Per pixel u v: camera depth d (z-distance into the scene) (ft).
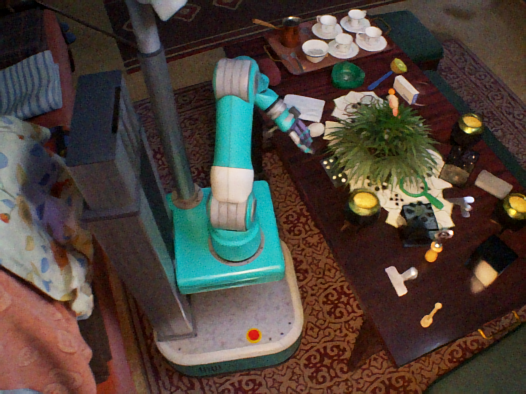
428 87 4.873
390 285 3.534
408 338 3.279
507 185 3.999
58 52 6.378
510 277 3.537
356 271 3.613
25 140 3.150
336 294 5.563
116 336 4.346
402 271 3.602
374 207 3.525
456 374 3.665
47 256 3.005
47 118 5.466
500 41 8.595
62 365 2.800
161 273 3.334
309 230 6.106
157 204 3.414
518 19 9.080
